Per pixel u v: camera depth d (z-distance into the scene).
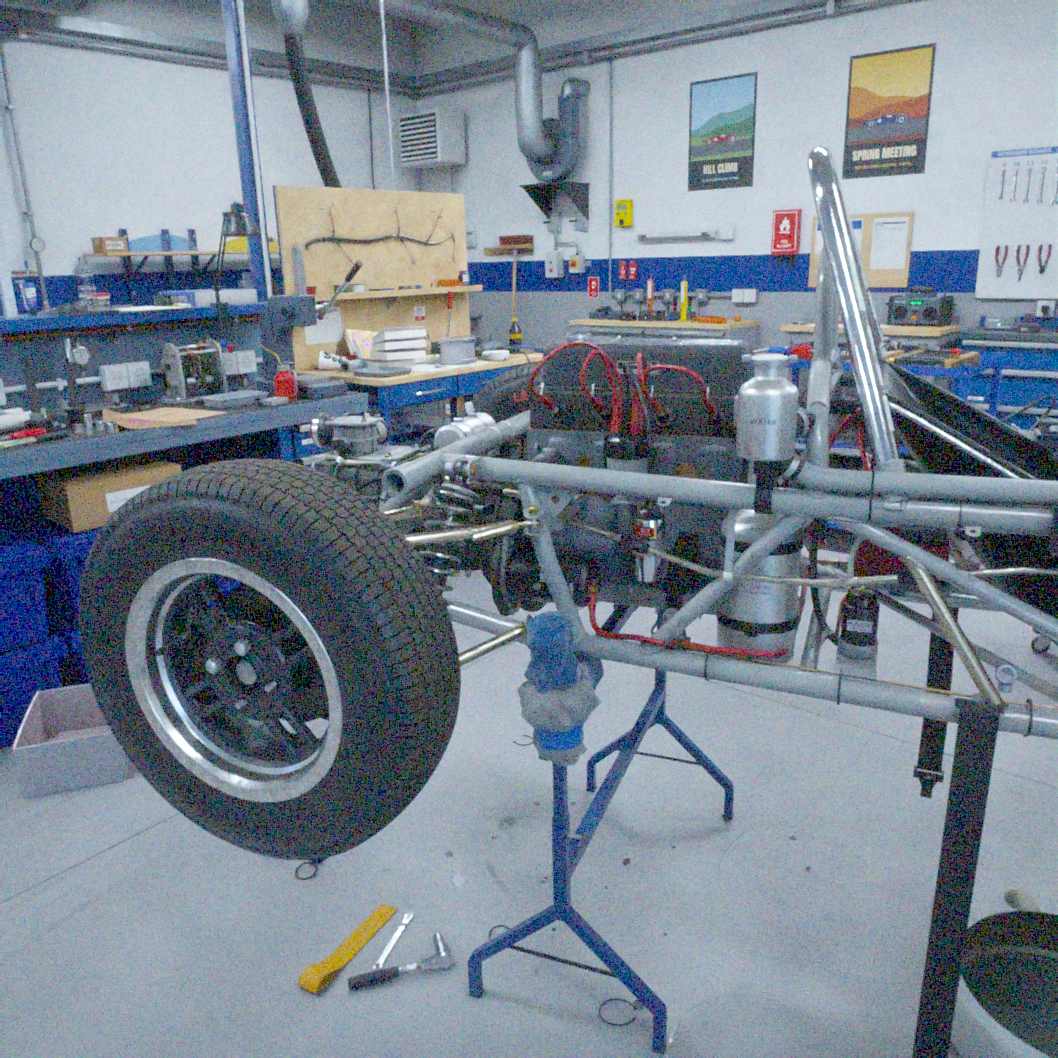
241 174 3.596
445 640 1.175
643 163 6.328
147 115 5.870
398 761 1.136
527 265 7.229
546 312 7.220
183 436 2.849
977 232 5.060
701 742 2.516
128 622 1.246
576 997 1.655
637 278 6.590
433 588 1.185
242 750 1.302
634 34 6.025
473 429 1.699
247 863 2.056
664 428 1.523
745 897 1.902
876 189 5.357
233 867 2.043
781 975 1.692
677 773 2.369
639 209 6.439
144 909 1.914
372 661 1.097
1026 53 4.697
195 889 1.973
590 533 1.585
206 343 3.391
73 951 1.799
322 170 3.980
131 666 1.271
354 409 3.365
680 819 2.174
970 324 5.201
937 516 1.179
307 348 3.827
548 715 1.358
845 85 5.325
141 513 1.179
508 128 7.019
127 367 3.248
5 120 5.239
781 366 1.176
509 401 2.274
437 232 4.284
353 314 3.984
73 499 2.636
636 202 6.441
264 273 3.694
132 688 1.285
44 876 2.027
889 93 5.176
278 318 3.371
